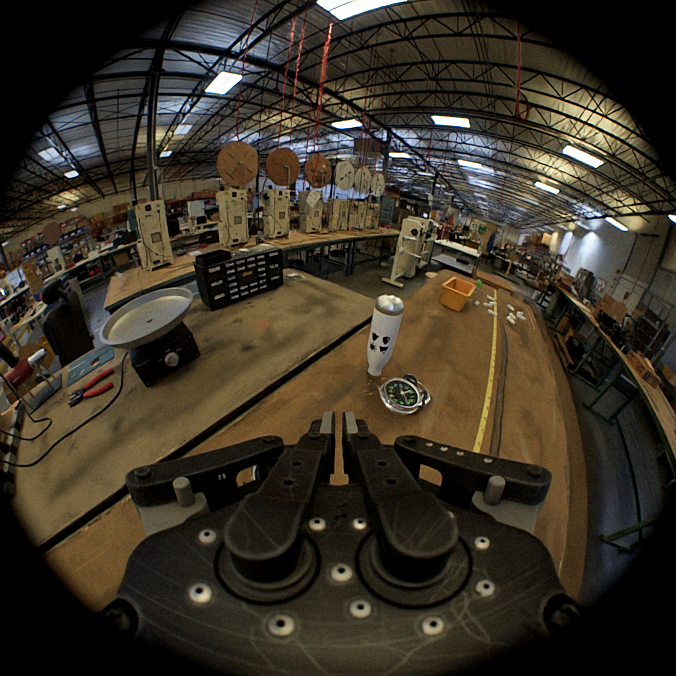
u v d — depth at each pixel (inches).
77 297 29.34
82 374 16.58
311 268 158.61
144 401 17.01
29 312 28.42
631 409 52.82
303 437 3.14
